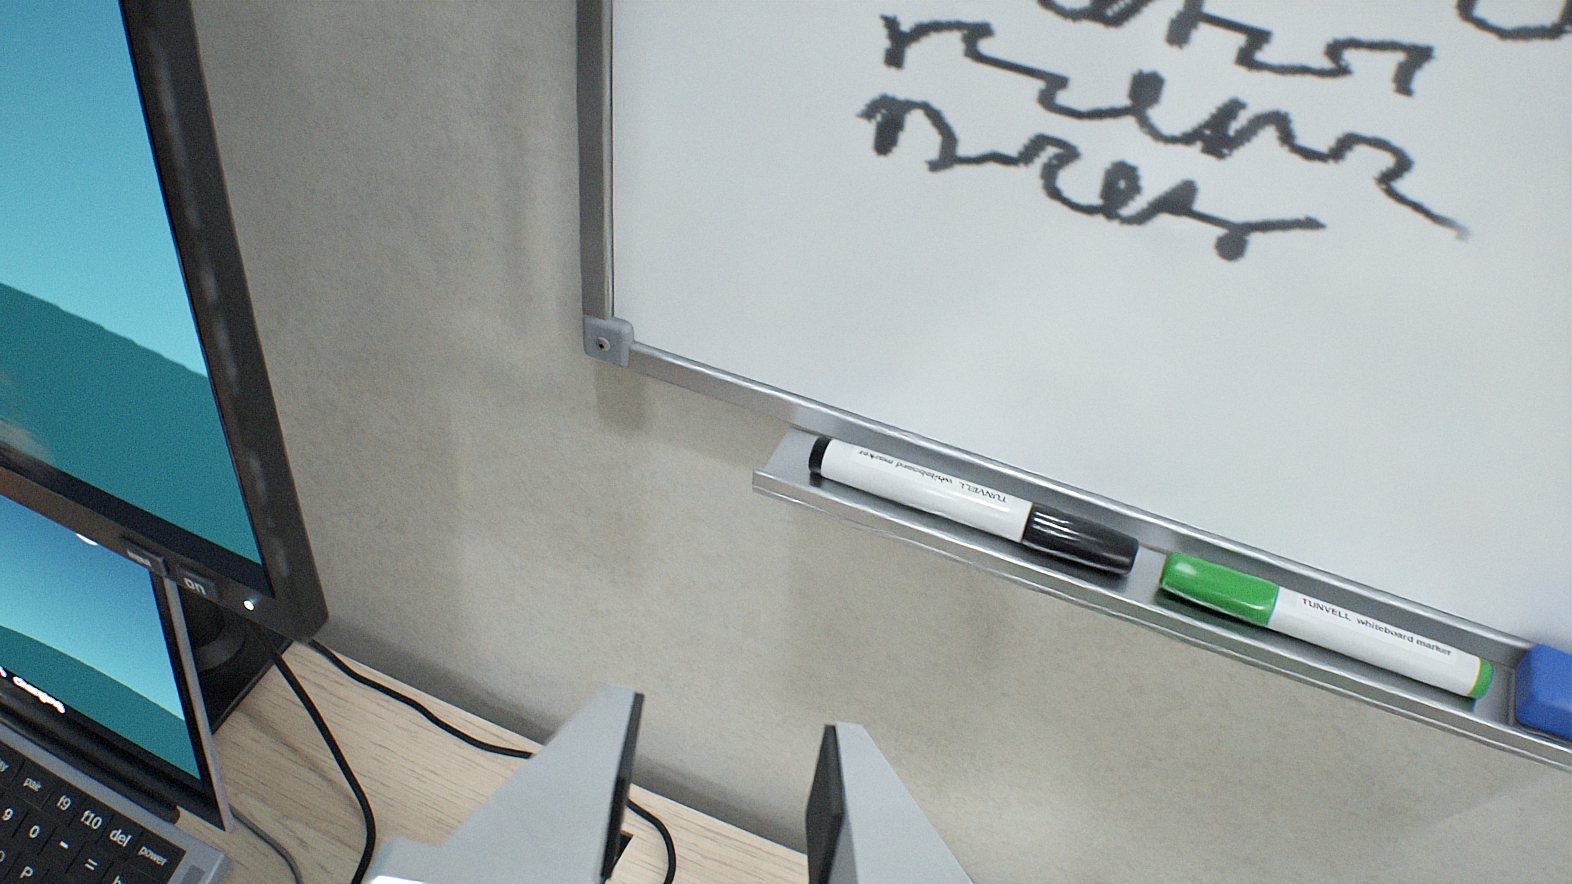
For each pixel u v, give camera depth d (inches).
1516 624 18.81
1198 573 19.38
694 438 24.11
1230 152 16.33
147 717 21.50
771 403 21.95
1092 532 19.81
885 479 20.59
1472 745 21.19
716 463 24.28
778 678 27.49
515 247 22.98
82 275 12.41
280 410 28.89
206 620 30.37
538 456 26.19
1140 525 20.43
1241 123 16.06
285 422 29.10
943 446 21.18
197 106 10.77
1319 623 18.92
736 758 29.96
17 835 22.67
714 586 26.47
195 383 12.71
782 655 26.96
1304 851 24.47
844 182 18.98
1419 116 15.03
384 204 23.62
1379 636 18.72
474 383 25.62
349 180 23.60
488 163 22.04
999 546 20.40
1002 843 28.03
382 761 29.89
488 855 6.72
